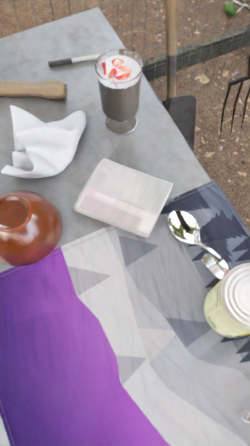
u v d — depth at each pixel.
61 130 0.524
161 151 0.575
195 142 1.618
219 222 0.525
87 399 0.432
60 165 0.554
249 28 1.413
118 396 0.434
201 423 0.423
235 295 0.383
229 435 0.418
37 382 0.439
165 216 0.528
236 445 0.414
